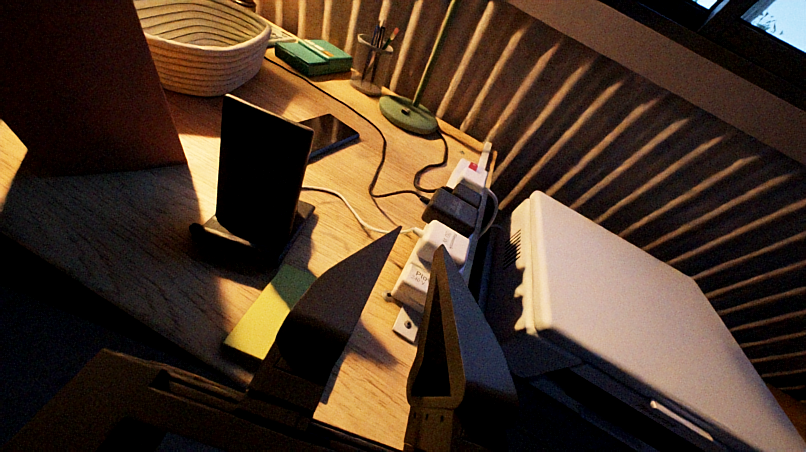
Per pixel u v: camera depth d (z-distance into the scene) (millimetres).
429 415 86
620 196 617
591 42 466
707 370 344
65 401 52
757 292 630
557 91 539
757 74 437
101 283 177
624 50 456
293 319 68
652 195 592
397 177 397
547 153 618
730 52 434
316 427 65
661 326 373
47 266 732
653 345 337
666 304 421
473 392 73
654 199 597
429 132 538
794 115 425
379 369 205
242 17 436
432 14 546
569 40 482
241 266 219
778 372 728
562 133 583
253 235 230
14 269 702
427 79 527
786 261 564
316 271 242
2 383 238
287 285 213
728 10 414
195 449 254
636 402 316
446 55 578
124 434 57
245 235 225
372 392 193
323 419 172
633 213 634
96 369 56
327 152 374
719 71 428
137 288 182
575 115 556
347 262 93
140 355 284
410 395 107
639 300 399
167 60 295
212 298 195
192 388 62
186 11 397
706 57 447
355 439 66
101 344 278
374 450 66
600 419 355
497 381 78
